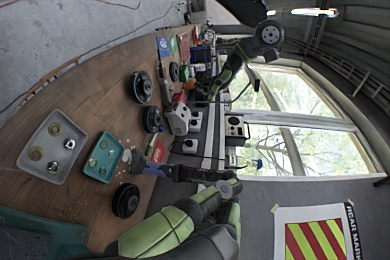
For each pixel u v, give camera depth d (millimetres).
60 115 163
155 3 1764
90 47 883
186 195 517
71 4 529
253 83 542
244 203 442
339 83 957
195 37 1314
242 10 165
